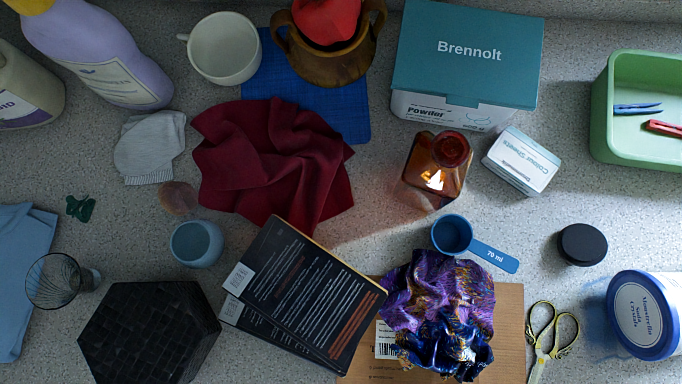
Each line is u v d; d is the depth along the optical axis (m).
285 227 0.549
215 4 0.691
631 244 0.610
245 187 0.612
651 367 0.577
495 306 0.591
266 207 0.623
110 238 0.618
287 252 0.544
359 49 0.563
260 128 0.643
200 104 0.658
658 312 0.503
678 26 0.676
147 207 0.627
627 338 0.553
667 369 0.576
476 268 0.588
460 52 0.534
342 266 0.542
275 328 0.547
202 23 0.625
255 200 0.617
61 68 0.672
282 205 0.621
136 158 0.632
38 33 0.468
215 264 0.609
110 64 0.514
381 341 0.583
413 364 0.575
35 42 0.484
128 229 0.620
